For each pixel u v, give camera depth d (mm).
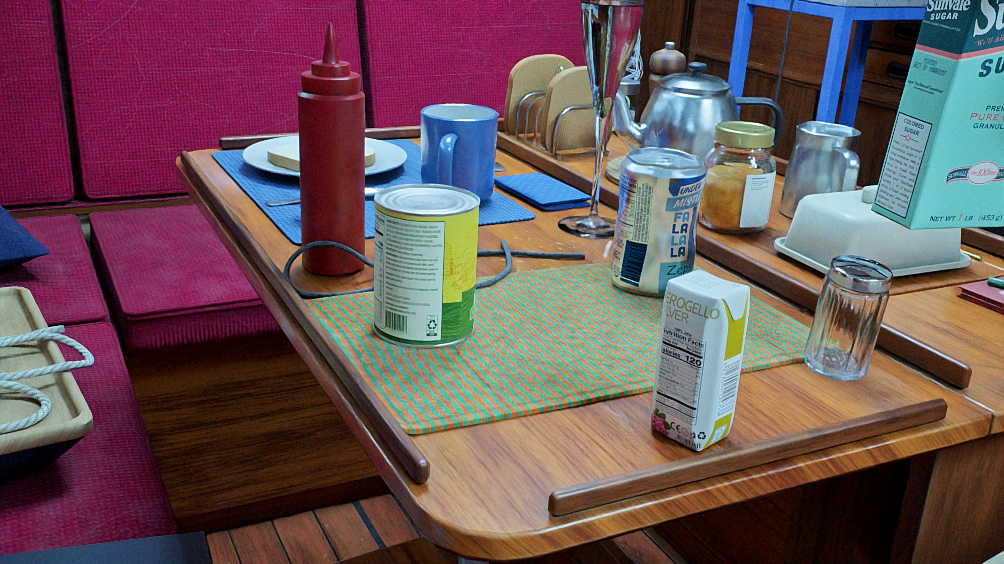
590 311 802
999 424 686
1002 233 2190
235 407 1647
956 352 771
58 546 971
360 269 873
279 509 1769
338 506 1813
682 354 597
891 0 1975
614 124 1183
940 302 869
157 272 1637
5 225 1548
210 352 1594
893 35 2386
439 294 706
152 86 1965
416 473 559
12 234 1540
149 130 1971
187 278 1611
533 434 622
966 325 823
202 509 1685
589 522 544
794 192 1072
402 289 705
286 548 1691
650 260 824
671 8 3100
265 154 1177
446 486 563
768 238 1013
